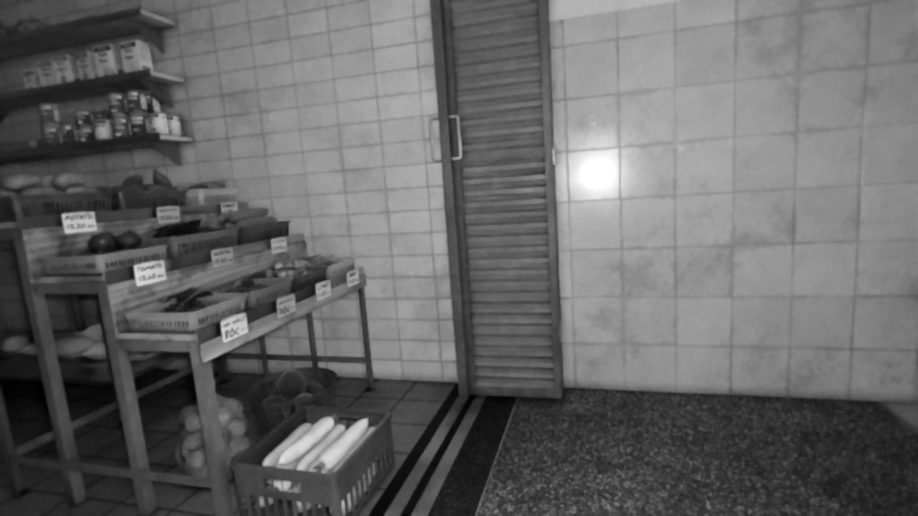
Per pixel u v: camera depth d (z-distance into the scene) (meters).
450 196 1.897
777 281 1.809
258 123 2.278
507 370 2.001
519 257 1.908
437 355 2.229
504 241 1.914
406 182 2.132
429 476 1.514
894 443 1.519
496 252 1.931
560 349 1.949
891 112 1.635
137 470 1.392
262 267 1.905
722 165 1.795
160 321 1.298
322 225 2.276
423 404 2.026
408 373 2.284
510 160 1.851
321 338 2.379
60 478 1.652
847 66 1.646
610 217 1.929
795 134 1.718
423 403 2.035
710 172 1.809
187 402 2.215
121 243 1.449
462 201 1.917
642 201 1.888
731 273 1.846
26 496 1.560
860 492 1.307
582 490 1.397
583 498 1.361
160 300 1.458
